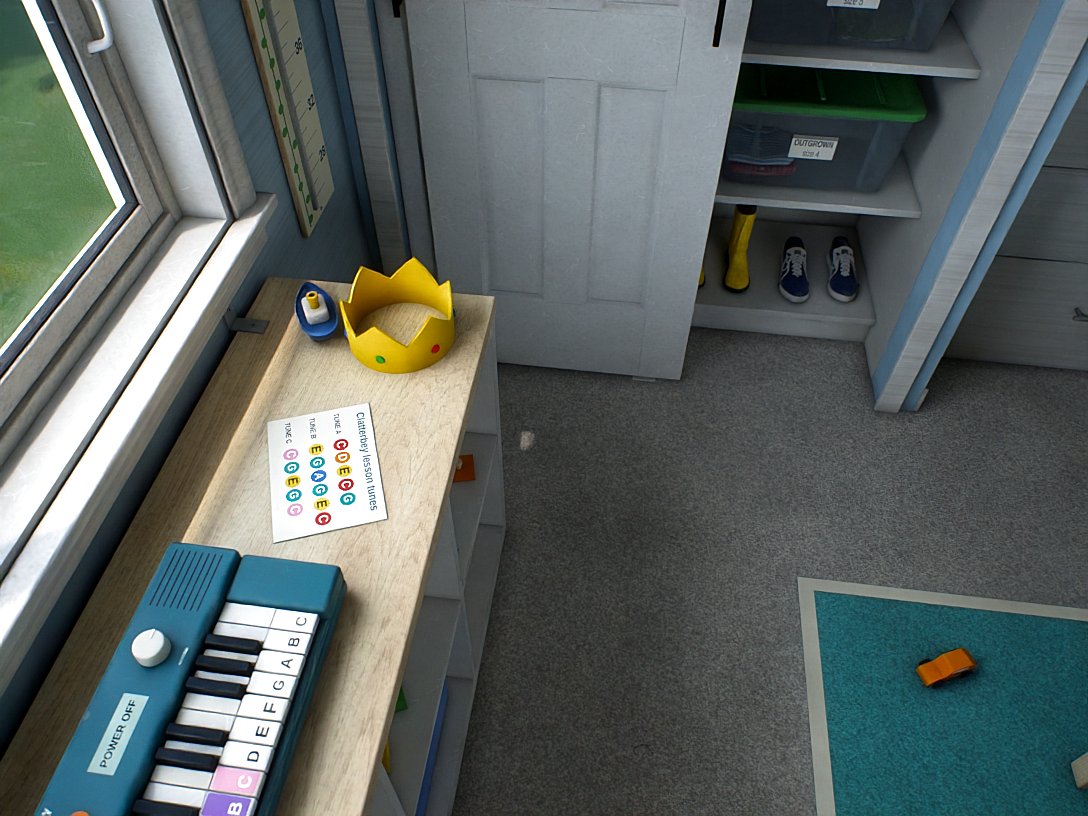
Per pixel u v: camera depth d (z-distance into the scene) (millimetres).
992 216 1577
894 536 1782
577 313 1952
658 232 1745
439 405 1127
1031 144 1457
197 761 750
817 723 1504
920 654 1594
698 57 1450
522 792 1425
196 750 766
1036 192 1751
